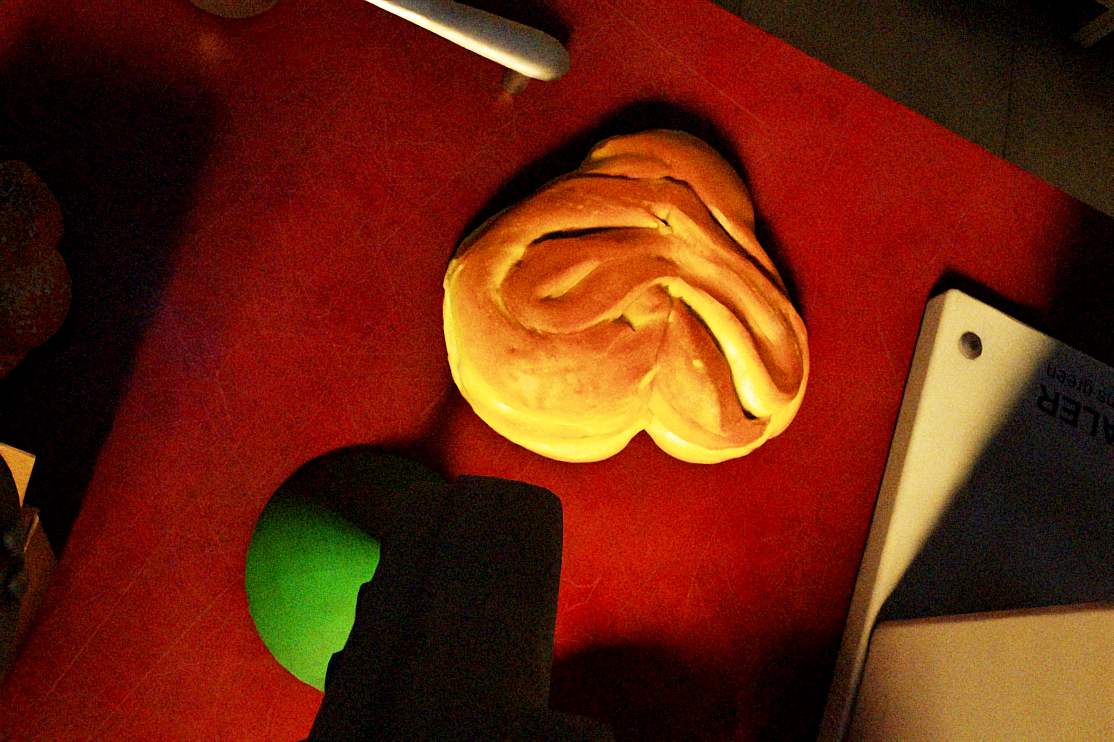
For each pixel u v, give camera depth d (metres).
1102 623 0.364
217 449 0.439
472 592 0.073
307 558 0.415
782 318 0.478
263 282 0.458
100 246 0.442
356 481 0.432
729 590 0.489
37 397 0.424
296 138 0.474
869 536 0.509
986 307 0.534
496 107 0.504
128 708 0.411
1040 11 1.878
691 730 0.471
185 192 0.456
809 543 0.504
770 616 0.492
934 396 0.515
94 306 0.437
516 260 0.447
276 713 0.426
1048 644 0.382
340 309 0.465
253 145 0.468
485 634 0.068
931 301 0.542
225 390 0.445
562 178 0.470
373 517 0.412
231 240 0.458
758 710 0.481
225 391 0.445
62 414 0.426
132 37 0.463
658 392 0.460
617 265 0.448
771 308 0.476
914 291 0.549
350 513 0.417
